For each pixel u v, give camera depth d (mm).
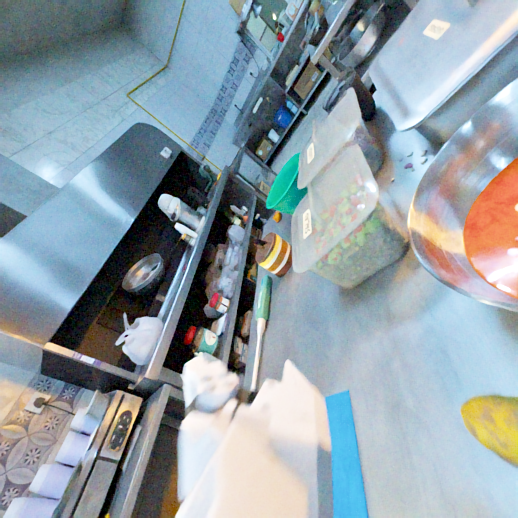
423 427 259
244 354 2237
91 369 1502
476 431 205
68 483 1375
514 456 185
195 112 4509
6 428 1487
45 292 1496
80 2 3349
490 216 261
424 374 277
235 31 4011
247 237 2651
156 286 2082
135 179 2309
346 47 1947
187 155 3020
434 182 284
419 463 250
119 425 1410
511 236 239
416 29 469
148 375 1425
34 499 1324
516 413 187
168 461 1826
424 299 310
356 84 566
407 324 314
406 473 255
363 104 582
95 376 1570
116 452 1382
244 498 65
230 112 5023
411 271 340
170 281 2164
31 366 1583
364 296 389
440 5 436
